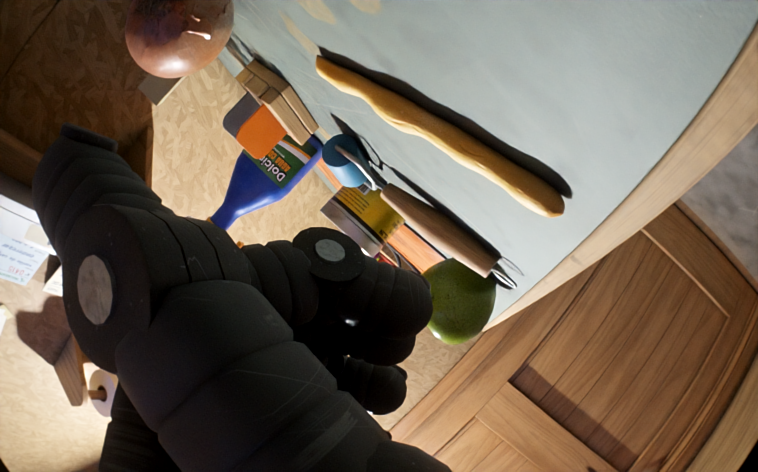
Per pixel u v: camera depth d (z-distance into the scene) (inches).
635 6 2.09
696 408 38.50
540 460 43.20
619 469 39.90
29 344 21.18
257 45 12.04
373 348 3.42
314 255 2.90
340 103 10.77
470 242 11.54
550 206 5.30
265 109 14.12
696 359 41.82
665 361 43.48
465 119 6.01
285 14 7.74
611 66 2.81
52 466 29.92
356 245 3.15
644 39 2.26
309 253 2.90
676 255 46.99
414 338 3.59
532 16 3.10
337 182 26.96
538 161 5.27
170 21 7.30
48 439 27.50
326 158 13.06
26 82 13.10
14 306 18.66
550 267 8.48
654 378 43.20
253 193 18.82
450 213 11.74
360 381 3.68
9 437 21.54
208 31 7.84
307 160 19.08
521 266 10.35
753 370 33.83
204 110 24.55
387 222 16.61
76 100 16.44
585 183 4.68
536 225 7.22
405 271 3.19
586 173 4.49
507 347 49.60
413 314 2.93
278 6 7.59
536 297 11.81
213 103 24.77
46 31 12.50
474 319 13.54
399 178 13.10
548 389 47.14
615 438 41.94
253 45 12.46
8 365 19.63
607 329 47.60
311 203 42.78
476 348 48.06
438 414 48.70
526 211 7.08
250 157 18.90
